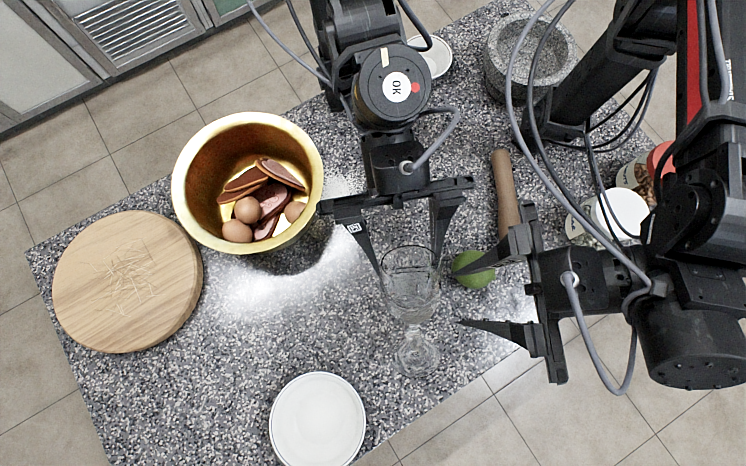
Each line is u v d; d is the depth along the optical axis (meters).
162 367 0.651
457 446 1.362
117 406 0.636
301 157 0.689
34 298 1.495
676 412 1.389
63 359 1.438
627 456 1.353
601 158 0.747
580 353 1.440
